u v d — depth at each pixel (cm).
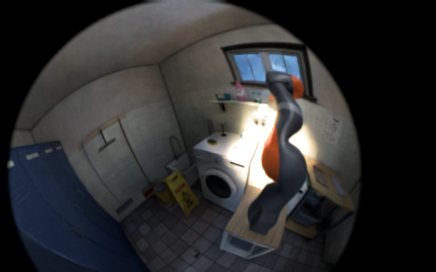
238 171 87.6
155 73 109.7
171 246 114.7
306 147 46.4
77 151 78.2
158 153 182.5
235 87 69.7
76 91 35.2
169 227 139.0
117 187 144.5
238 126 114.2
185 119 170.7
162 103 150.4
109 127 107.0
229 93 89.0
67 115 43.2
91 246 36.2
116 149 127.4
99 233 62.8
